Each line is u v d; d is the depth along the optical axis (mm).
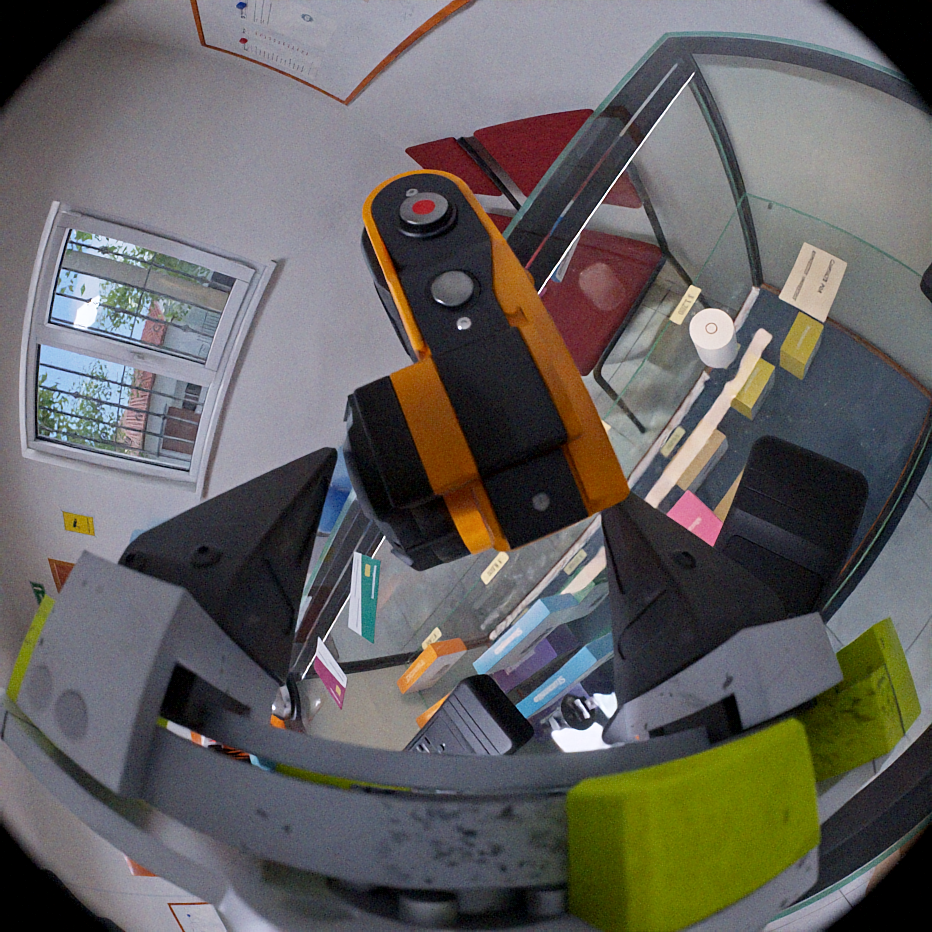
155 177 676
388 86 626
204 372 1309
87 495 1159
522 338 72
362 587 349
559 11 214
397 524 88
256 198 964
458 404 71
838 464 92
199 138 678
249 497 66
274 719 526
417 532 90
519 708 425
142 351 1081
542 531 72
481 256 79
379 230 84
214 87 557
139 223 785
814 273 289
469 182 957
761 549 112
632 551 74
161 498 1447
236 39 357
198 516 57
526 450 69
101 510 1248
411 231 81
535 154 619
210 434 1395
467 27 316
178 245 933
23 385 722
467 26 313
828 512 92
